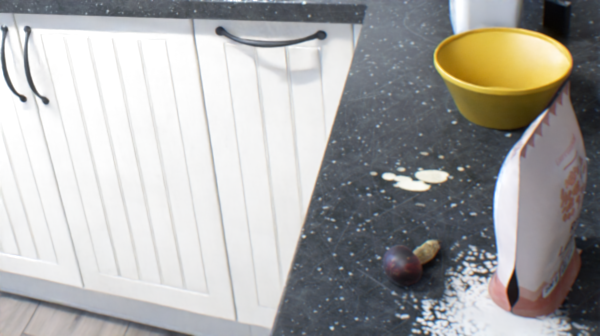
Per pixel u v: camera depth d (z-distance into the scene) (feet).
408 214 2.641
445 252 2.473
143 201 5.305
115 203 5.433
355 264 2.509
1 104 5.459
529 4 3.557
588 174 2.622
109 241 5.648
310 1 4.011
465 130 2.934
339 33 4.090
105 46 4.810
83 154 5.341
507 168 2.088
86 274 5.941
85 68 4.966
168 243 5.393
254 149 4.689
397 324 2.289
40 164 5.578
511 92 2.726
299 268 2.544
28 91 5.284
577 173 2.102
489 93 2.761
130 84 4.867
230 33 4.378
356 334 2.290
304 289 2.468
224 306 5.449
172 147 4.963
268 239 4.979
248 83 4.484
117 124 5.074
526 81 3.014
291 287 2.486
